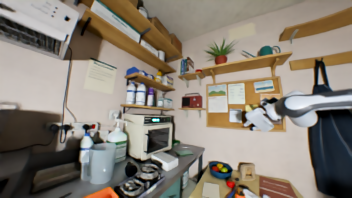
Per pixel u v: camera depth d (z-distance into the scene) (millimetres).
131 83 900
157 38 1011
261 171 714
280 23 791
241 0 796
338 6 599
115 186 369
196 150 914
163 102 1179
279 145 684
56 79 514
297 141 623
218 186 601
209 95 1071
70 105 570
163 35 1025
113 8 678
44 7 322
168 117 920
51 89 493
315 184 526
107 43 786
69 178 370
